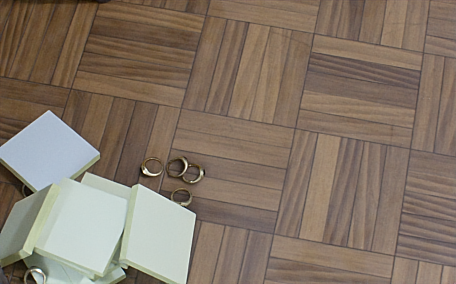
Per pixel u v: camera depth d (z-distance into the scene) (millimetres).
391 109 1094
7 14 1157
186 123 1088
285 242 1023
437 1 1161
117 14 1155
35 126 1072
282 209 1040
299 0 1162
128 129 1085
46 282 994
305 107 1096
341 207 1041
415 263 1011
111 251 966
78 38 1140
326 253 1017
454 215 1035
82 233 975
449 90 1105
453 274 1004
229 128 1085
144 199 986
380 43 1134
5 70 1122
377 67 1119
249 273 1008
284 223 1033
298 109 1095
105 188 1020
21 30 1147
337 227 1030
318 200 1044
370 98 1101
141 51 1131
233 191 1050
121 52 1131
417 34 1139
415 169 1060
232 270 1009
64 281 994
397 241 1022
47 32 1145
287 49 1131
